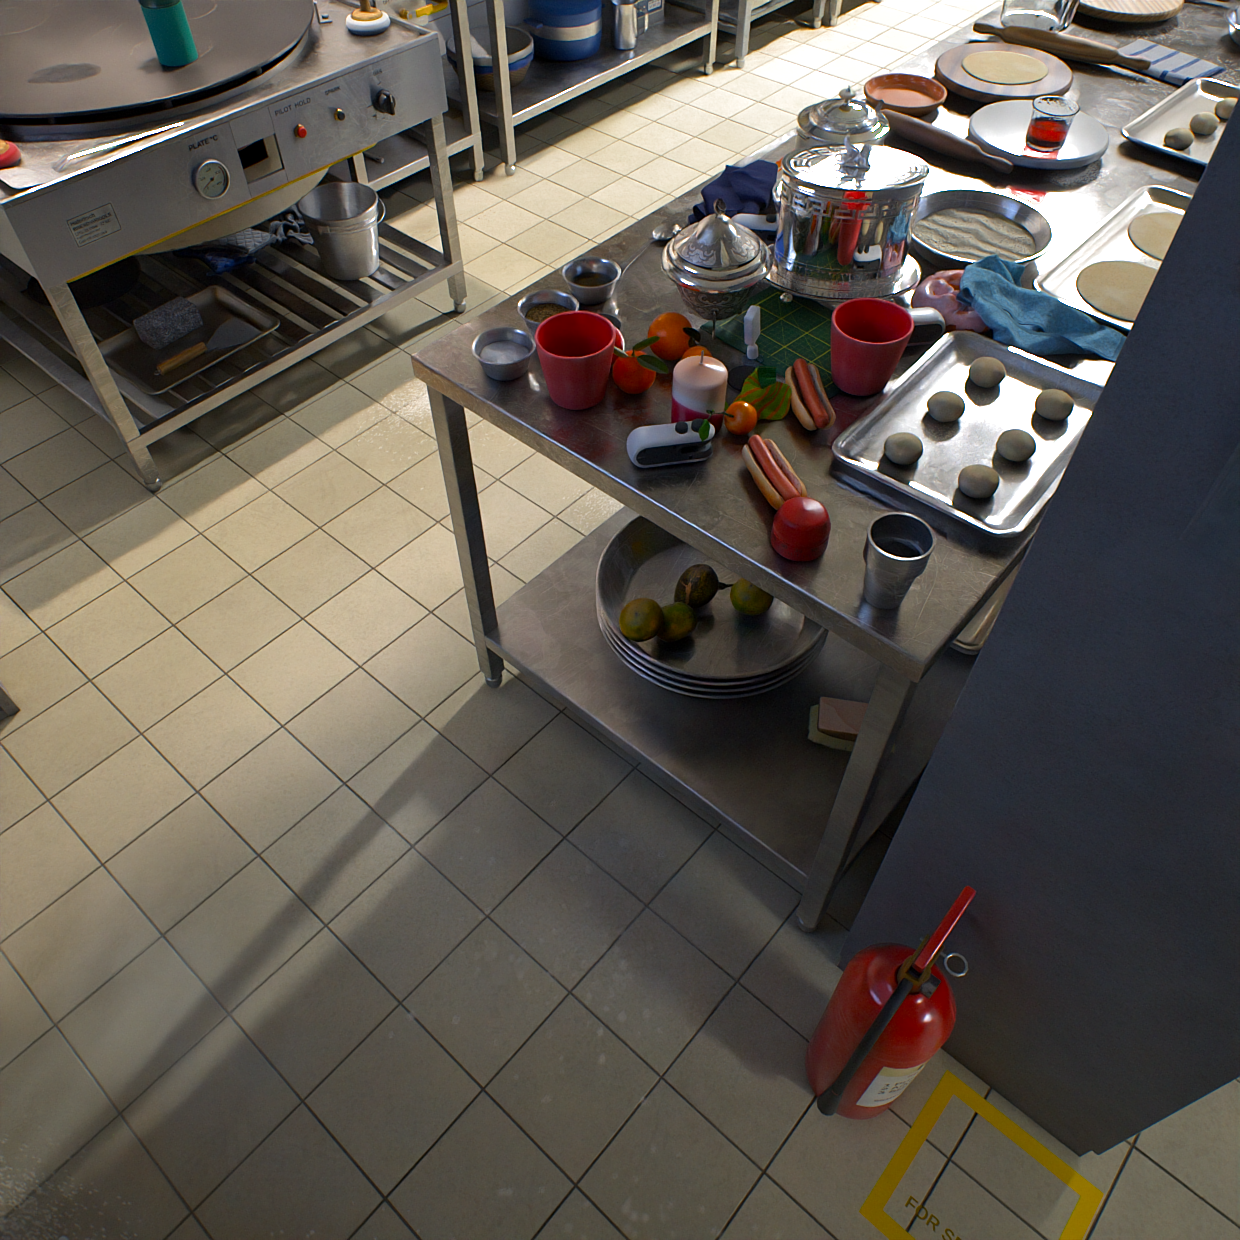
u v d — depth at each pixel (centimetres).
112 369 241.5
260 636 212.6
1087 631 87.7
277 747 194.4
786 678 172.2
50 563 226.8
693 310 140.1
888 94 194.4
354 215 274.1
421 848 180.3
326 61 225.9
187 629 213.9
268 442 253.9
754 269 133.5
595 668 183.0
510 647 186.3
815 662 183.6
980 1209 143.0
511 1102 152.6
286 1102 152.7
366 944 168.8
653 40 372.6
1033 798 106.0
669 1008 161.6
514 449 251.7
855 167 137.6
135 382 238.1
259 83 217.7
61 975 165.6
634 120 373.6
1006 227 160.0
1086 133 177.7
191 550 229.3
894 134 185.3
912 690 114.3
